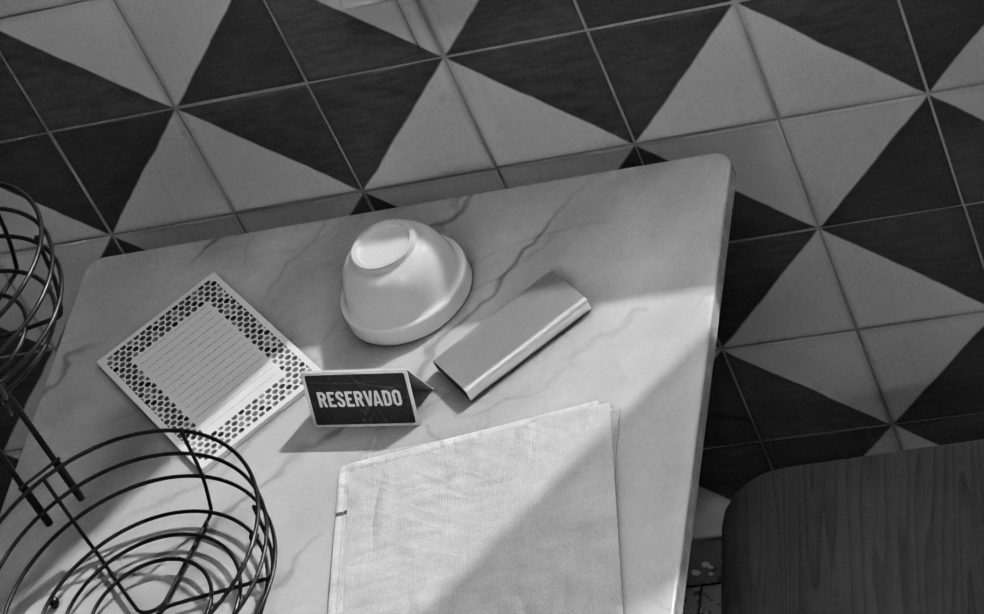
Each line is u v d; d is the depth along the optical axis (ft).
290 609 7.568
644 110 8.652
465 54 8.599
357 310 8.193
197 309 8.630
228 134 9.009
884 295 9.090
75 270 9.608
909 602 8.031
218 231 9.352
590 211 8.300
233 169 9.124
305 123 8.920
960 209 8.755
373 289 8.118
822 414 9.562
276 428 8.122
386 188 9.084
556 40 8.496
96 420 8.454
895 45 8.305
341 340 8.298
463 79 8.674
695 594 10.343
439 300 8.149
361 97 8.797
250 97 8.872
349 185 9.096
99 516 8.132
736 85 8.518
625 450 7.530
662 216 8.164
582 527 7.364
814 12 8.259
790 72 8.445
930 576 8.071
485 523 7.508
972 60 8.300
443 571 7.437
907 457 8.432
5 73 8.961
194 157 9.111
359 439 7.955
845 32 8.297
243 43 8.705
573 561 7.288
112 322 8.773
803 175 8.751
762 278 9.119
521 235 8.339
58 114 9.061
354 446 7.942
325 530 7.739
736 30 8.357
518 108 8.728
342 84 8.769
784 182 8.786
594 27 8.438
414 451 7.822
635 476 7.447
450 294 8.160
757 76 8.478
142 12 8.674
